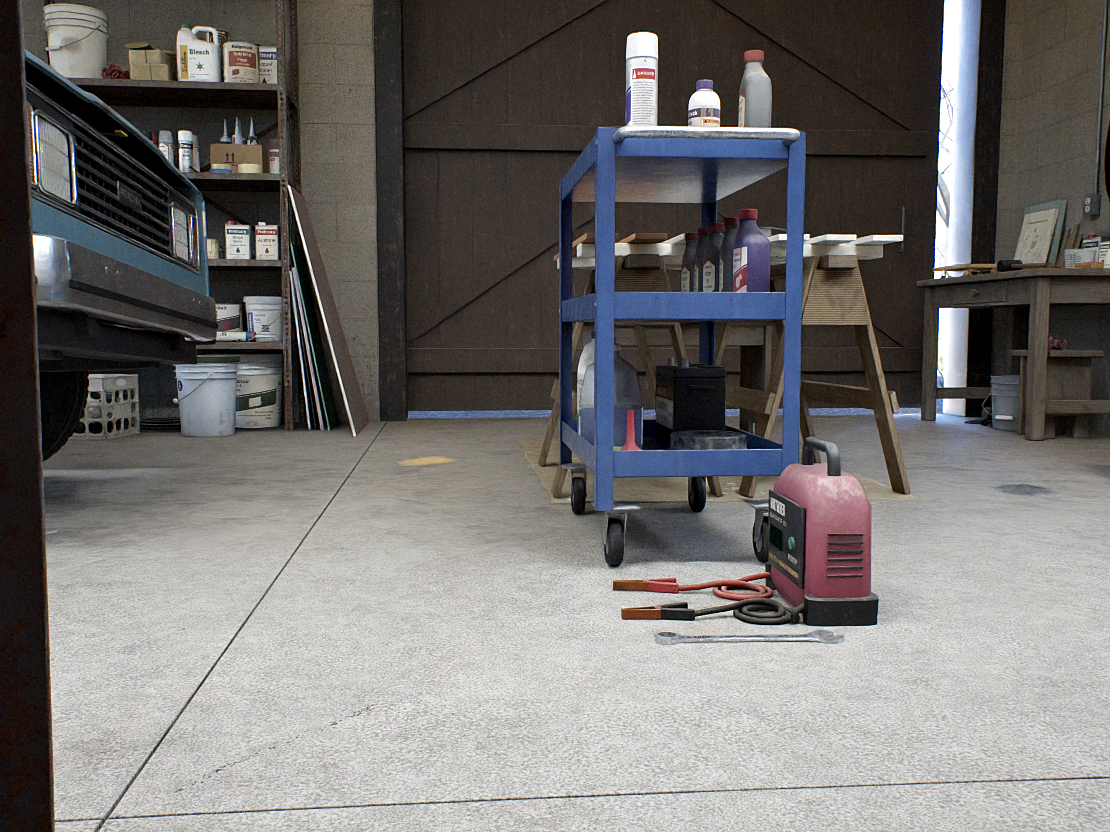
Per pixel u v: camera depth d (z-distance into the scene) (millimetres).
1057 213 5398
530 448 4343
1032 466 3805
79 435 4682
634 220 6001
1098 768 1191
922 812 1079
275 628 1734
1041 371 4645
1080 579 2087
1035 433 4666
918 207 6154
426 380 5963
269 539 2468
